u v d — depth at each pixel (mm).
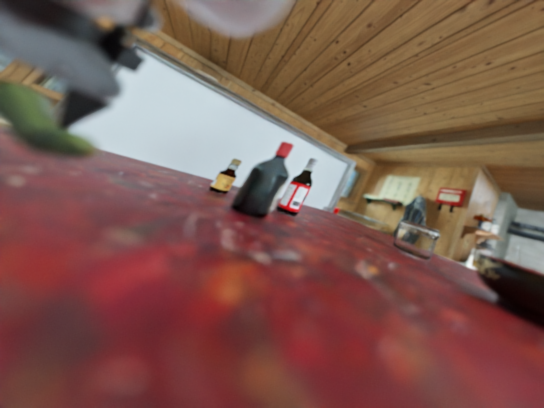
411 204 1907
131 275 83
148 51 551
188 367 54
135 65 188
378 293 149
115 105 549
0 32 107
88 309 62
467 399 74
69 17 110
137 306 68
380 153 2203
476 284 314
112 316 62
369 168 2636
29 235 88
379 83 1056
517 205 2530
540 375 107
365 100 1259
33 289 62
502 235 2193
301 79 1252
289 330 80
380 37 785
